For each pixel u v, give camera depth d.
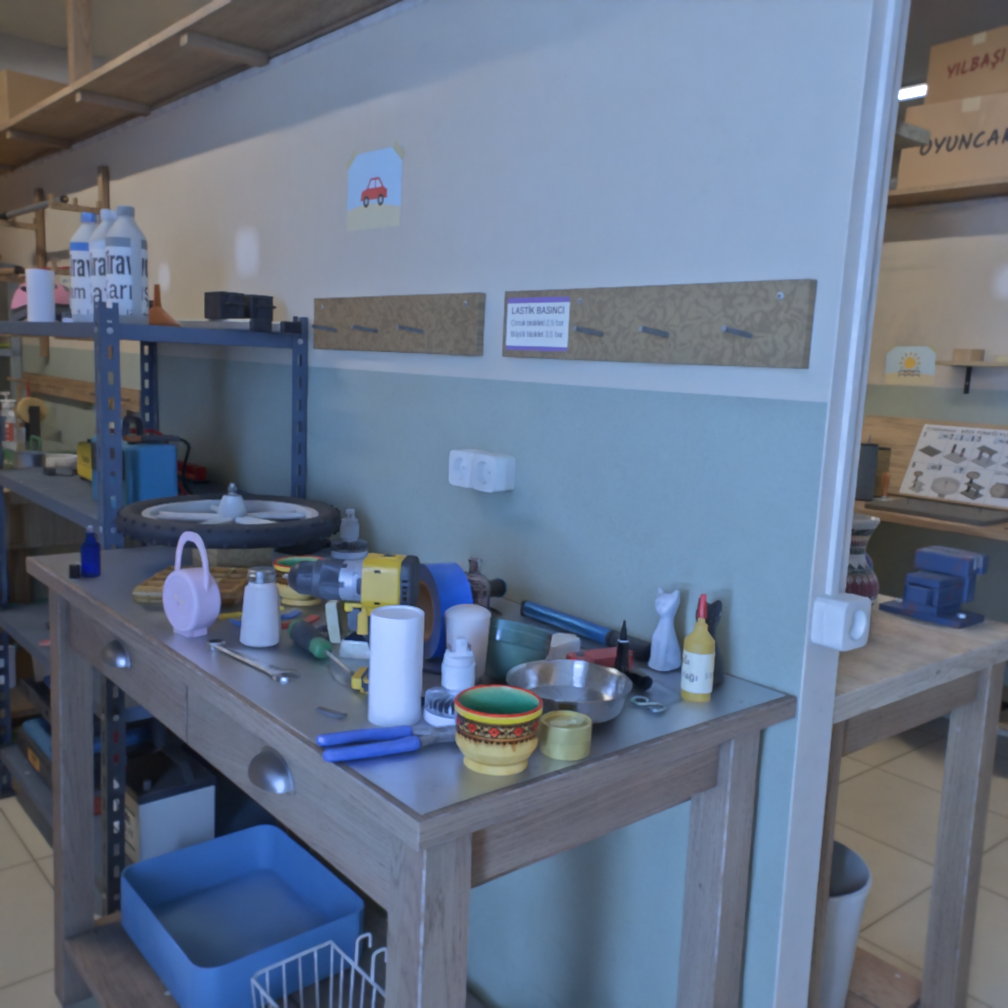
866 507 3.326
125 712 2.037
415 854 0.927
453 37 1.714
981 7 3.969
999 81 3.395
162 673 1.468
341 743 1.023
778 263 1.236
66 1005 1.936
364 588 1.162
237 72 2.352
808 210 1.200
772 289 1.225
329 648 1.309
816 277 1.197
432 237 1.799
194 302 2.653
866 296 1.193
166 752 2.296
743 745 1.239
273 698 1.153
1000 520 3.110
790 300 1.206
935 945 1.814
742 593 1.311
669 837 1.441
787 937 1.312
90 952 1.869
